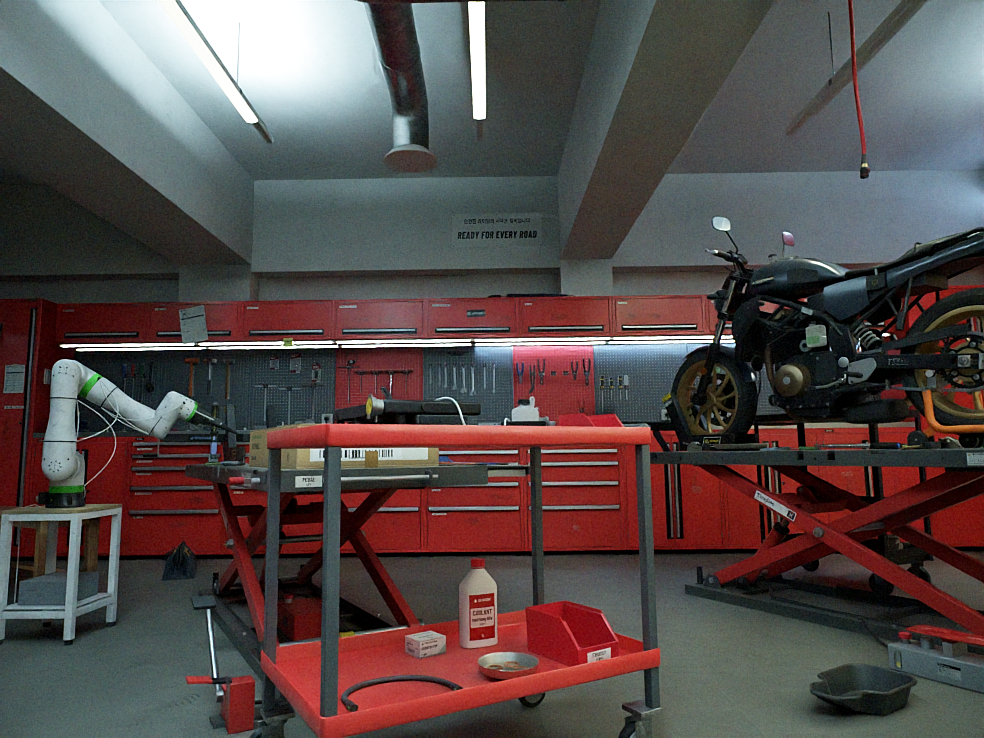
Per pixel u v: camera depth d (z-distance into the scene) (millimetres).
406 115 3994
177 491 5164
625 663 1662
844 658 2526
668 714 2011
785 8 3602
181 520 5137
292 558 5125
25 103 3048
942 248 2846
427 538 5114
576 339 5496
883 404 3070
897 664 2375
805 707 2052
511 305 5509
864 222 5670
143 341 5502
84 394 3110
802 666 2439
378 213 5723
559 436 1641
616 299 5506
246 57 3987
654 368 5702
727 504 5115
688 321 5478
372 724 1335
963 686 2195
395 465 2390
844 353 3140
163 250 5249
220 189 5031
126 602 3647
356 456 2323
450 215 5714
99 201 4228
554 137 5049
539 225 5690
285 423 5675
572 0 3517
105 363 5755
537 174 5718
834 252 5641
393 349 5745
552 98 4491
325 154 5289
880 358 3004
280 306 5527
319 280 5850
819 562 4660
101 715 2056
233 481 2271
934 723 1922
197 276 5649
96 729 1951
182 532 5125
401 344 5716
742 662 2493
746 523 5091
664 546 5077
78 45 3291
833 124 4898
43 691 2273
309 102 4505
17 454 5208
